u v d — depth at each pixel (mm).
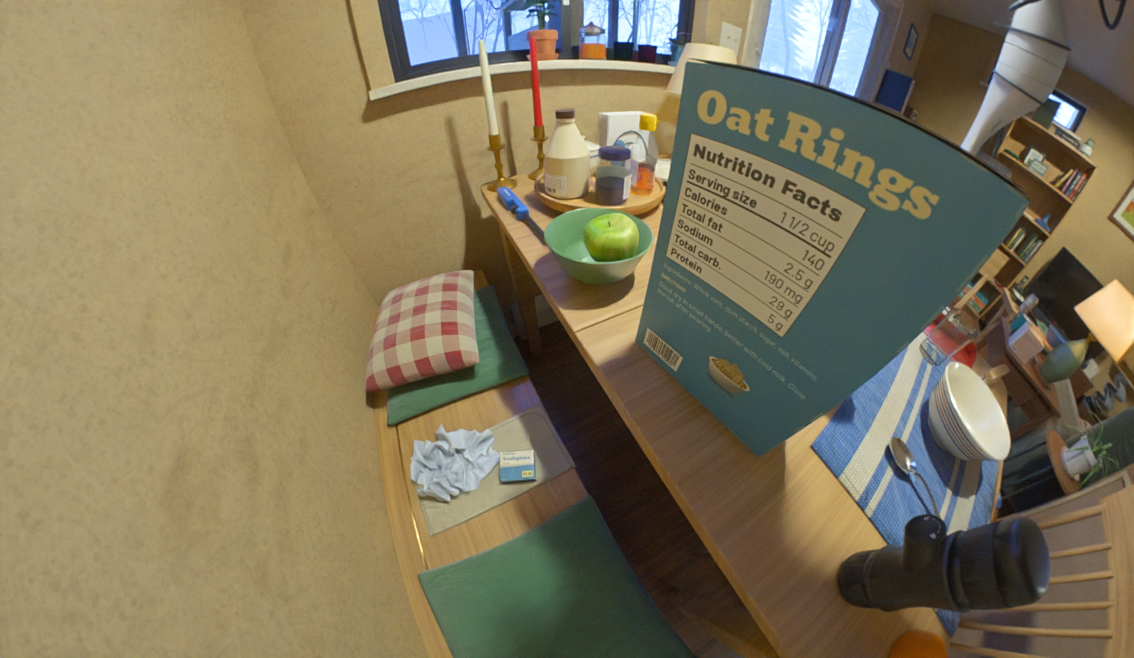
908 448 215
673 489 246
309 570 206
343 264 672
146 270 110
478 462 520
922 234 80
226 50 173
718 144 149
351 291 686
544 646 292
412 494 477
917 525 105
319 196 559
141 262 103
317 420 371
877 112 72
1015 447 457
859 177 95
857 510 197
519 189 670
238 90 232
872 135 79
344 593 234
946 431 195
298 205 468
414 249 818
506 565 380
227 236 243
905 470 206
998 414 164
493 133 574
